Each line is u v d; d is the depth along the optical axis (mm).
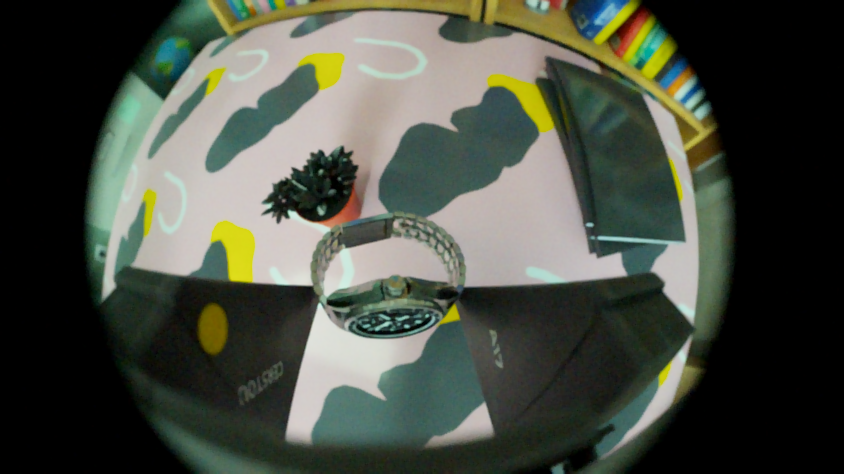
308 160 177
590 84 217
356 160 253
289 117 274
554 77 231
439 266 225
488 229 230
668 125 255
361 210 240
